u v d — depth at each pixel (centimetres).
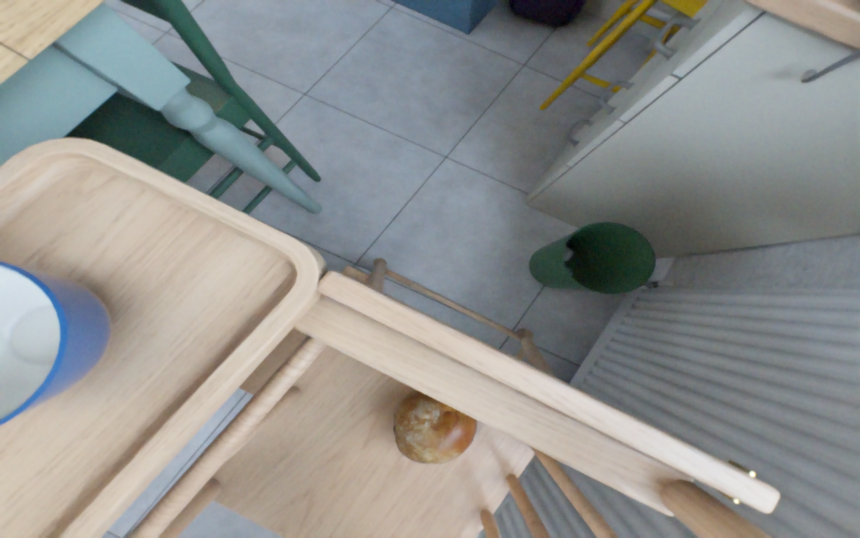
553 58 111.2
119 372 18.5
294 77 104.3
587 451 20.7
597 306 96.9
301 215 96.5
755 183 51.7
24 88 28.8
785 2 28.9
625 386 63.5
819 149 41.6
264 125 64.1
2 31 21.8
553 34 112.9
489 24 112.1
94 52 29.6
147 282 19.4
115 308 19.1
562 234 100.3
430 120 104.4
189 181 96.4
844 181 44.4
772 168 47.5
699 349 55.0
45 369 17.4
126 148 50.8
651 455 18.3
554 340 94.4
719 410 45.1
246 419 21.7
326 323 21.1
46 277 15.1
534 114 107.0
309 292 18.5
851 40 29.4
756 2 29.8
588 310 96.6
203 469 21.1
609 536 22.4
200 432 84.9
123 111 51.8
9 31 22.0
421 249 96.8
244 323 19.3
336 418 35.2
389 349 21.1
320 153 100.3
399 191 99.6
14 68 23.3
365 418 35.3
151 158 50.8
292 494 33.7
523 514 29.7
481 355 18.6
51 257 19.3
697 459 18.3
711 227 68.9
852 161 41.2
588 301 97.0
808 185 47.6
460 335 18.9
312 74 104.8
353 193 98.7
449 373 21.0
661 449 18.3
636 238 73.6
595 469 20.5
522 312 95.3
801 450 35.4
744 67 36.2
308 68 105.1
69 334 14.2
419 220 98.4
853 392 34.6
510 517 66.1
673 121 47.2
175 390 18.5
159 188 19.0
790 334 44.3
